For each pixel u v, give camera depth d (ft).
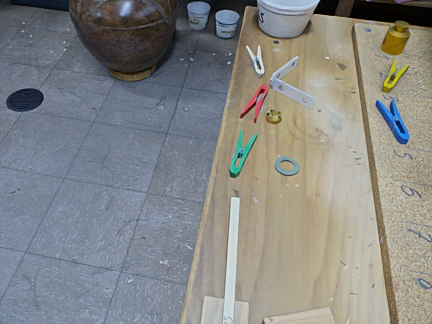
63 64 6.524
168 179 4.981
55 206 4.680
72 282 4.069
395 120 1.687
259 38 2.251
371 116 1.745
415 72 1.966
